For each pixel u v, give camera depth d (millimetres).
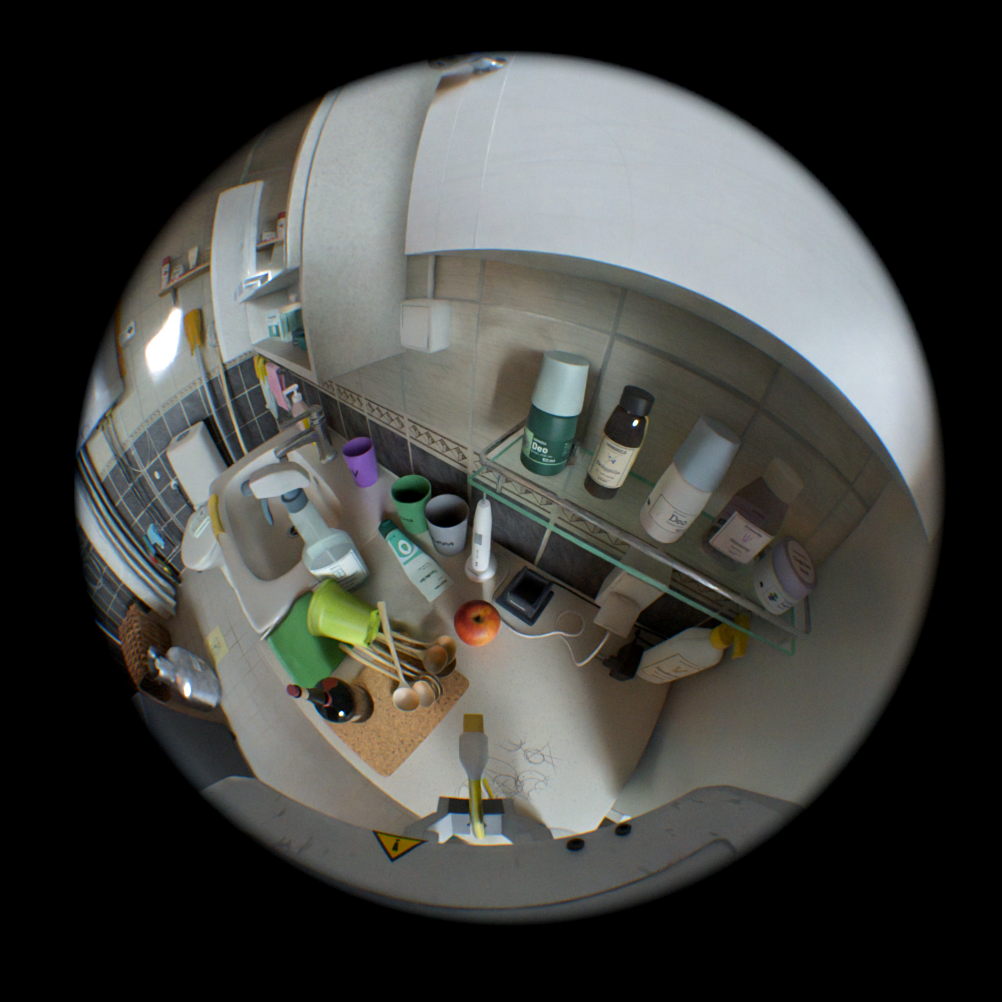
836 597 113
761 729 109
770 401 150
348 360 278
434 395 381
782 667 145
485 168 54
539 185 53
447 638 346
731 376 165
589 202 52
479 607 348
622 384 231
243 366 952
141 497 444
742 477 201
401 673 295
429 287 263
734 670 227
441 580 432
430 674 302
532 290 220
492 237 76
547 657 361
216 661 602
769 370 138
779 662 155
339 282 204
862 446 88
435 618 386
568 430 212
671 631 377
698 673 305
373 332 287
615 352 217
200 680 372
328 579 313
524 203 61
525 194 58
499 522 468
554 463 232
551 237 67
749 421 173
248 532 511
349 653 299
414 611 388
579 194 51
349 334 259
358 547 454
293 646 288
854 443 96
